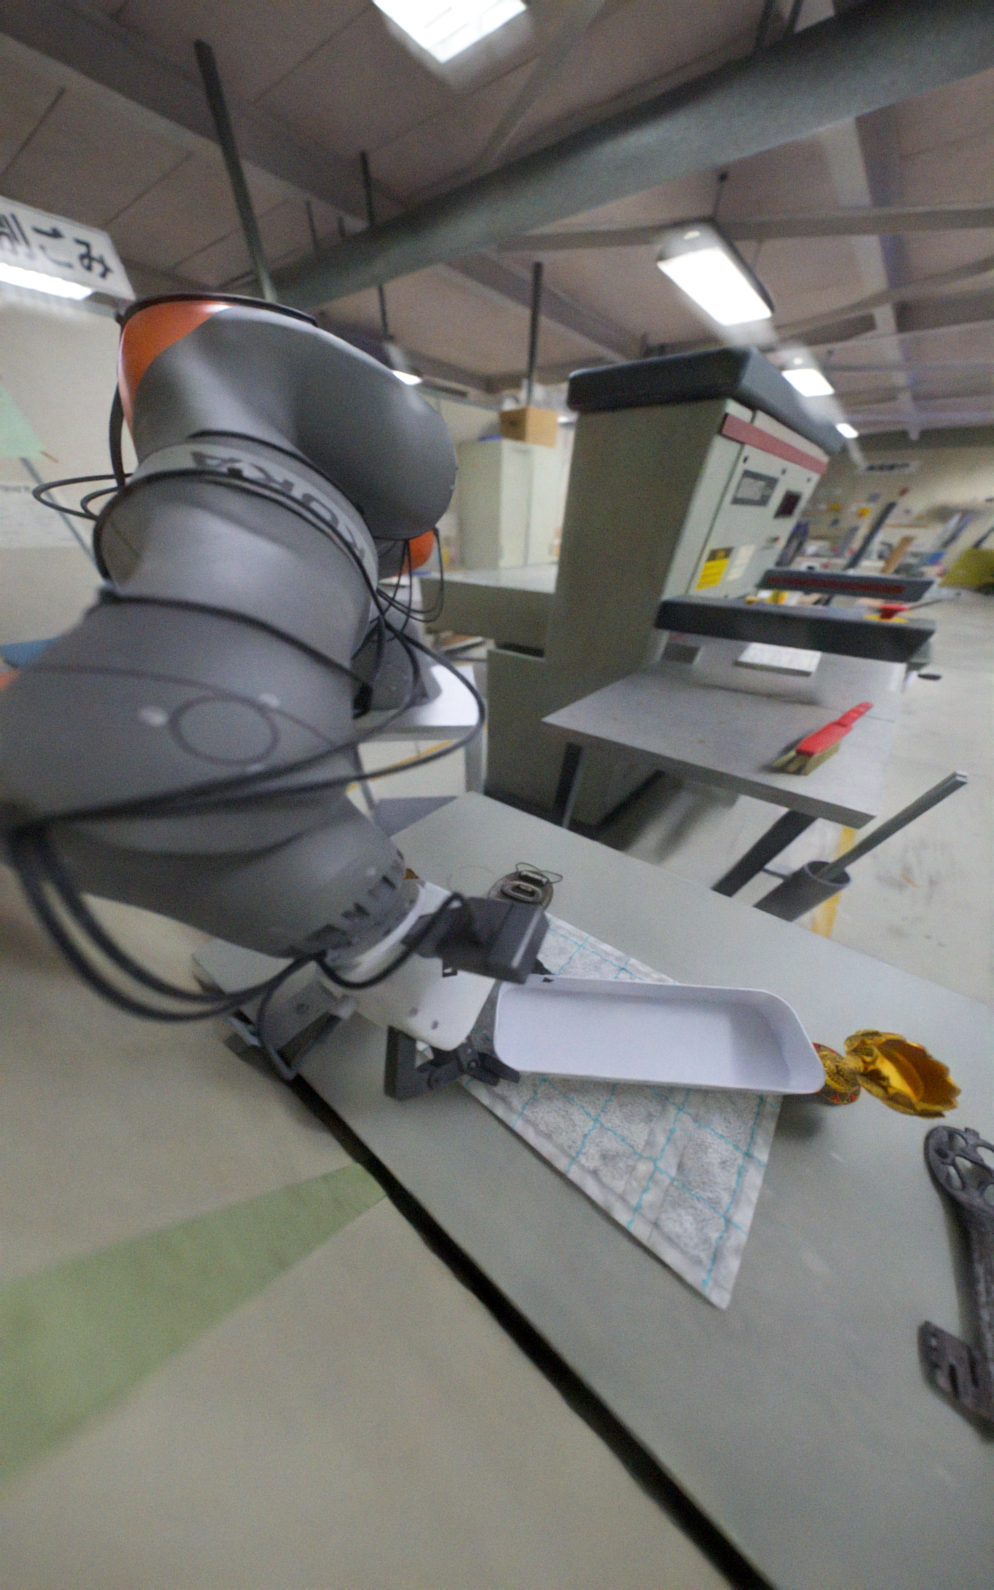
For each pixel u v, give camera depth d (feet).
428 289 10.954
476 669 11.147
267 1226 0.435
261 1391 0.284
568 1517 0.408
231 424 0.694
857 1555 0.519
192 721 0.396
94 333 5.787
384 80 5.650
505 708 4.803
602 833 5.324
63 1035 0.469
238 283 10.755
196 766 0.395
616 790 5.073
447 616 4.815
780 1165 0.831
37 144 6.745
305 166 6.802
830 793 1.956
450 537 12.042
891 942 4.142
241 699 0.428
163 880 0.485
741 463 2.665
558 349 14.816
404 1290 0.551
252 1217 0.429
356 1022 1.051
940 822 5.797
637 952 1.231
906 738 8.003
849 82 4.008
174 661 0.402
